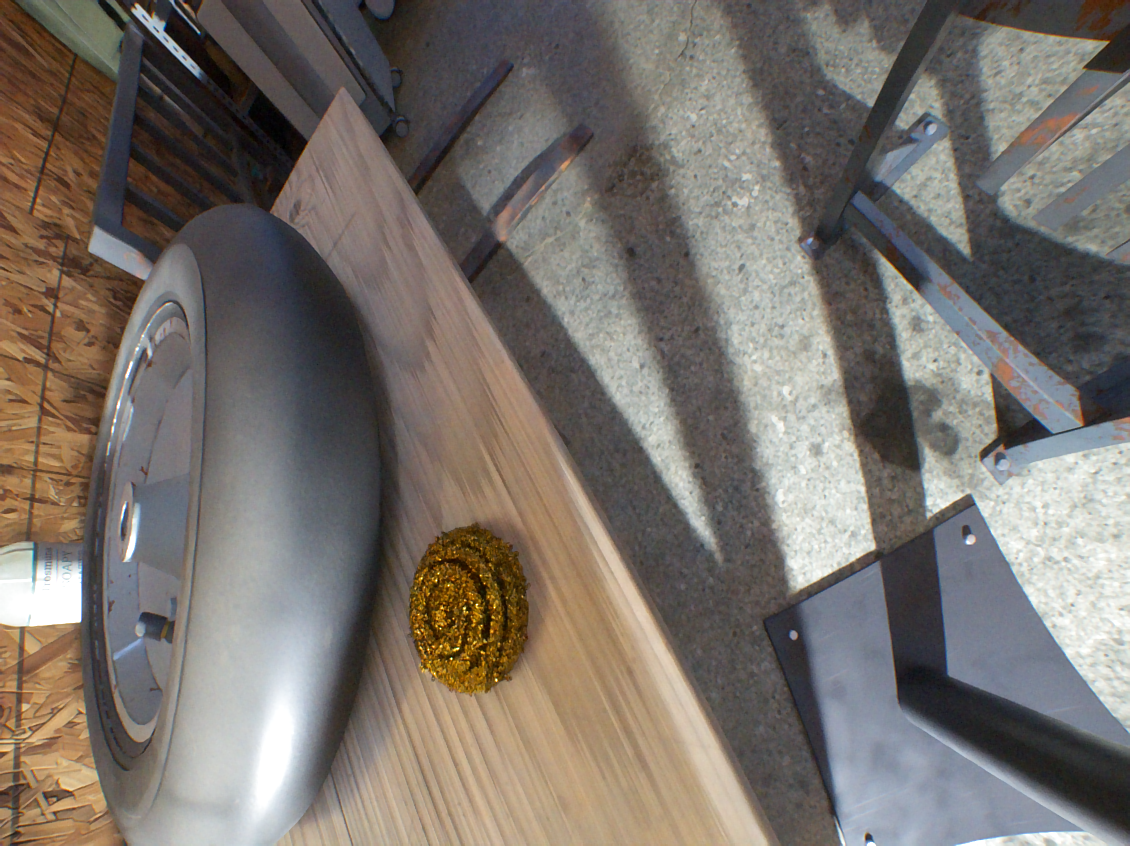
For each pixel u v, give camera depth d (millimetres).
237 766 123
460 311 184
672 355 932
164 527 196
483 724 157
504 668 134
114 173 516
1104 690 492
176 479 213
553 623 146
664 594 895
